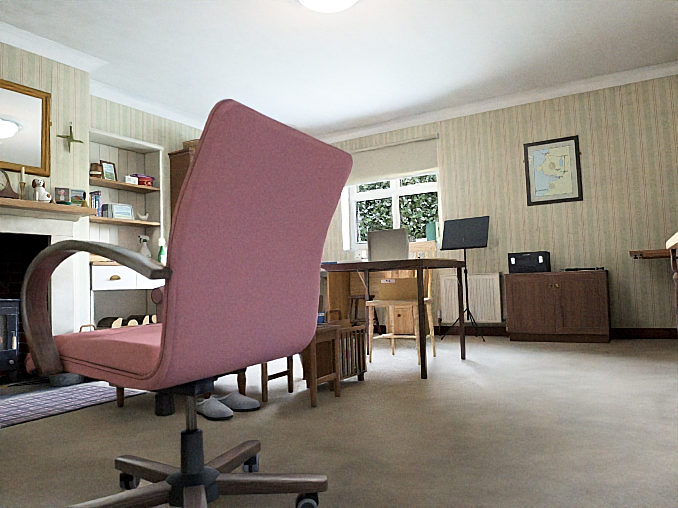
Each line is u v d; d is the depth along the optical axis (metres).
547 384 2.670
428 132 5.424
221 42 3.639
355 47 3.801
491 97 4.955
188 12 3.213
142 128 4.712
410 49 3.863
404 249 3.117
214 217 0.992
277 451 1.759
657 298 4.257
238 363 1.141
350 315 5.797
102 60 3.828
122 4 3.080
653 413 2.020
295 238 1.264
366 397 2.545
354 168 5.881
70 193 3.574
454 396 2.491
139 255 0.958
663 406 2.116
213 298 1.021
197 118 5.245
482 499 1.309
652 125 4.313
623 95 4.439
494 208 5.026
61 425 2.169
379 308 5.671
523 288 4.446
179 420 2.213
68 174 3.644
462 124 5.227
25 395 2.824
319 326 2.557
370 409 2.301
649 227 4.306
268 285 1.187
